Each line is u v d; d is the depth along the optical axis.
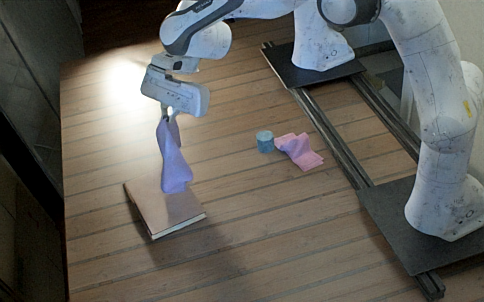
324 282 1.271
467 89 1.072
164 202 1.497
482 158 1.452
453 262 1.221
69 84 2.086
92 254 1.412
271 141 1.633
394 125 1.624
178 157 1.476
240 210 1.479
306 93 1.799
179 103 1.391
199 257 1.369
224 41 1.283
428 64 1.031
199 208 1.465
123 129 1.821
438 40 1.010
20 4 2.473
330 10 0.996
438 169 1.175
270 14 1.139
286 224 1.423
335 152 1.573
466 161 1.165
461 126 1.017
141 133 1.793
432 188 1.216
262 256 1.350
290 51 2.006
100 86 2.048
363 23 1.024
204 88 1.377
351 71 1.862
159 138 1.508
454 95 1.030
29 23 2.511
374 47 3.544
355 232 1.377
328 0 0.989
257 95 1.891
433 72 1.034
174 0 4.567
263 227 1.424
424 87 1.055
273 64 1.948
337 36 1.887
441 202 1.229
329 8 0.995
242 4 1.119
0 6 2.114
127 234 1.454
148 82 1.434
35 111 2.364
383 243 1.340
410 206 1.314
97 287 1.327
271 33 2.224
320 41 1.849
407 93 1.747
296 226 1.414
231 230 1.427
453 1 1.389
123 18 4.406
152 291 1.302
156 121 1.836
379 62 3.498
